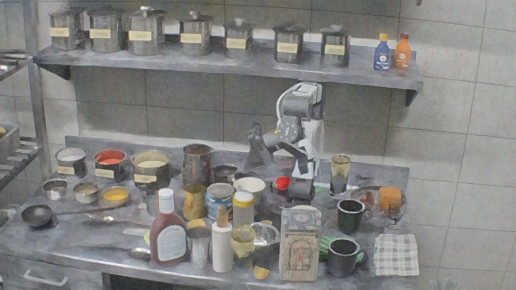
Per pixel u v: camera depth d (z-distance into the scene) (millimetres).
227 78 2055
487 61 1874
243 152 2151
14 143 2095
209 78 2065
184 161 2028
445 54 1891
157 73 2088
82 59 1830
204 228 1677
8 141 2045
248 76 2039
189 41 1811
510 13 1789
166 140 2198
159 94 2122
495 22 1812
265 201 2025
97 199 1994
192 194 1857
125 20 2020
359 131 2060
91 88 2155
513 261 2186
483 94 1925
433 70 1922
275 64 1781
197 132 2163
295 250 1562
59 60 1844
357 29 1907
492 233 2147
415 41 1890
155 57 1825
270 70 1750
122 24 1857
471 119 1971
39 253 1691
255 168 1631
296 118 1514
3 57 2020
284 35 1746
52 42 1894
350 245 1650
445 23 1846
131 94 2140
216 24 1977
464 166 2050
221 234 1587
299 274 1597
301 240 1548
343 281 1618
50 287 1747
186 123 2154
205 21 1793
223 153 2153
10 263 1737
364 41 1920
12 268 1745
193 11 1820
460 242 2186
